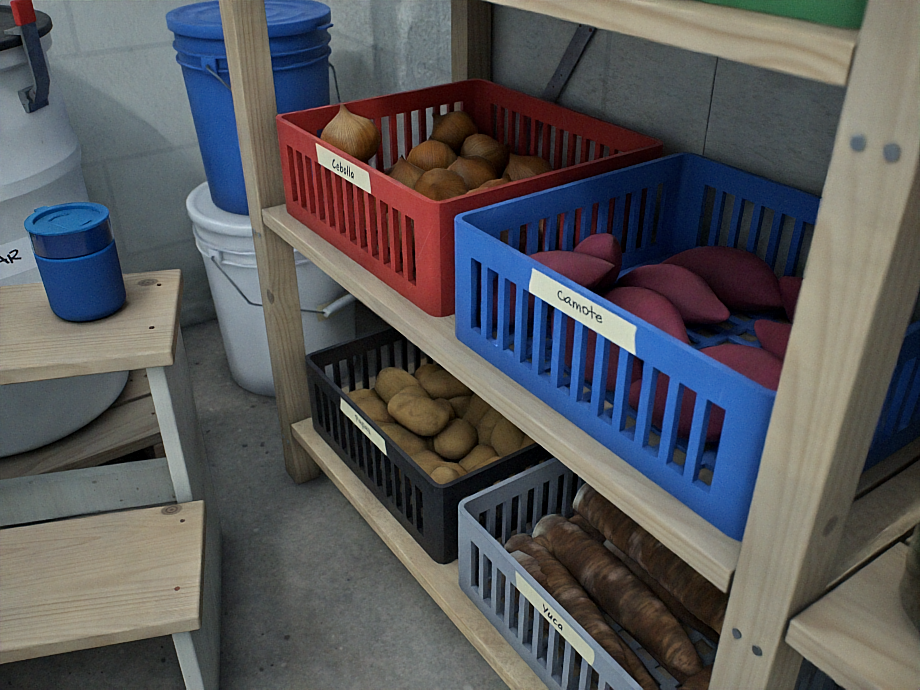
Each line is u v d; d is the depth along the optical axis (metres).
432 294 0.900
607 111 1.126
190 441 1.103
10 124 1.136
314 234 1.099
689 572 0.929
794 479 0.520
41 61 1.147
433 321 0.904
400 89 1.547
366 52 1.608
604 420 0.712
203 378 1.716
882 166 0.414
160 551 0.983
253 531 1.342
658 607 0.948
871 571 0.599
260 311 1.545
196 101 1.399
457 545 1.101
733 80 0.948
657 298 0.800
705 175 0.959
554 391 0.757
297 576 1.261
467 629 1.020
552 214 0.886
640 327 0.637
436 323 0.900
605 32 1.086
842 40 0.415
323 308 1.579
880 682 0.521
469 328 0.846
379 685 1.101
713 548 0.619
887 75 0.398
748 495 0.601
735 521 0.619
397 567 1.276
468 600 1.054
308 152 1.043
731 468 0.604
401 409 1.207
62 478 1.194
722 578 0.607
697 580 0.919
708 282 0.898
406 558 1.117
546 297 0.723
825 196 0.444
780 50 0.442
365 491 1.227
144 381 1.520
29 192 1.178
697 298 0.838
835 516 0.536
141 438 1.379
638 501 0.663
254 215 1.198
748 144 0.957
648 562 0.961
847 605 0.573
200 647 0.982
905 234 0.425
